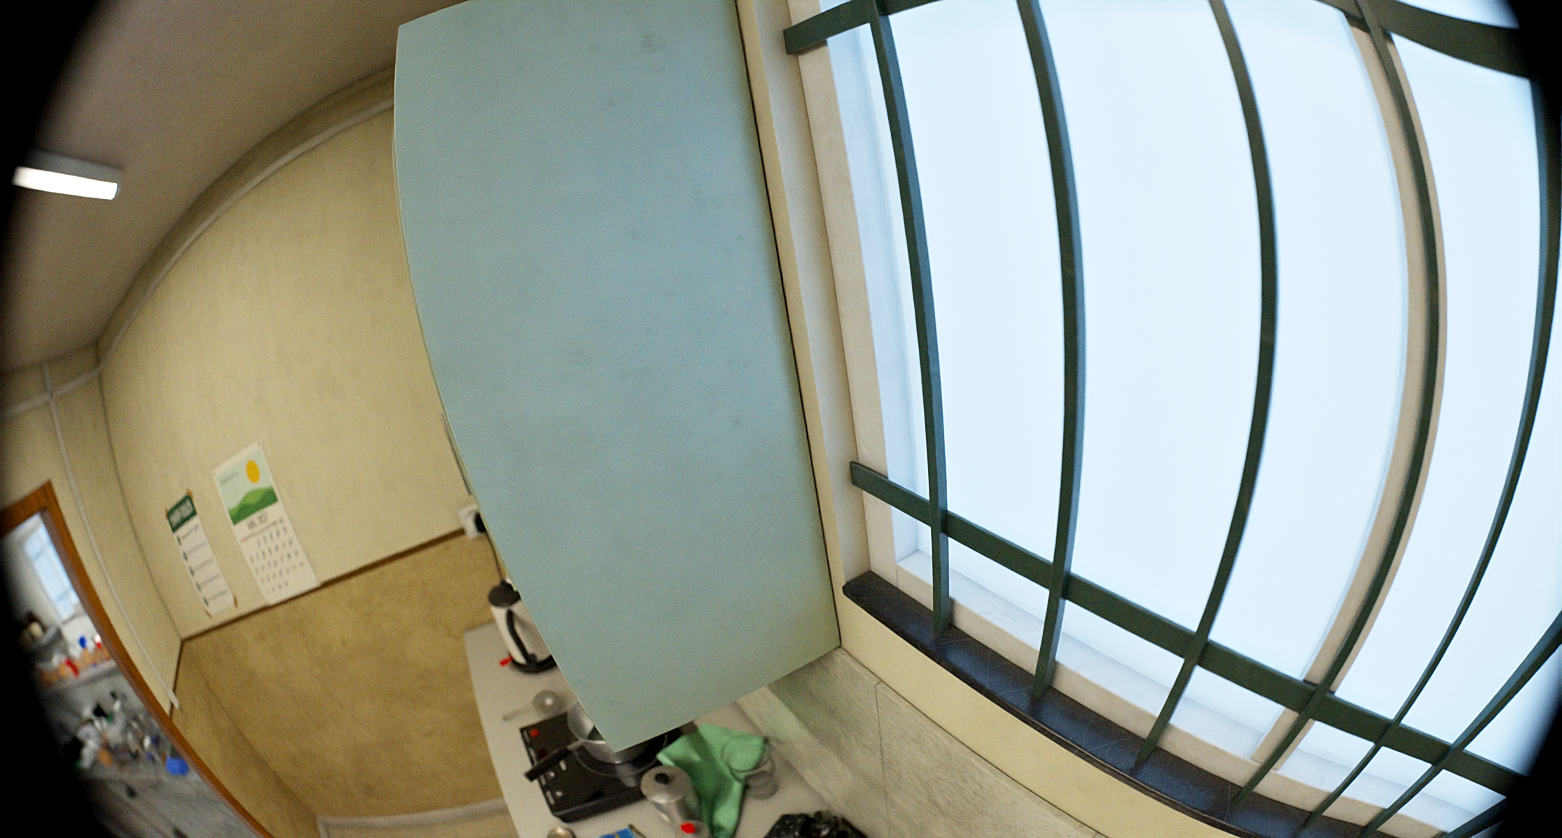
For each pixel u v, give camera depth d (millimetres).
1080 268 259
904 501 462
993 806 422
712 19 372
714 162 409
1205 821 198
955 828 503
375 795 1279
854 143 395
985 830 447
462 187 316
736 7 381
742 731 1122
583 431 408
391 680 1346
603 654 456
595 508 426
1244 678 211
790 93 401
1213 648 234
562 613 428
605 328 399
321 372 1108
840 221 428
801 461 517
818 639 584
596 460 418
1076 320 266
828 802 908
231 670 828
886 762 597
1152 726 291
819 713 732
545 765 861
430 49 264
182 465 726
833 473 509
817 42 359
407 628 1372
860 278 433
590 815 881
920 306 363
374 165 1059
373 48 781
